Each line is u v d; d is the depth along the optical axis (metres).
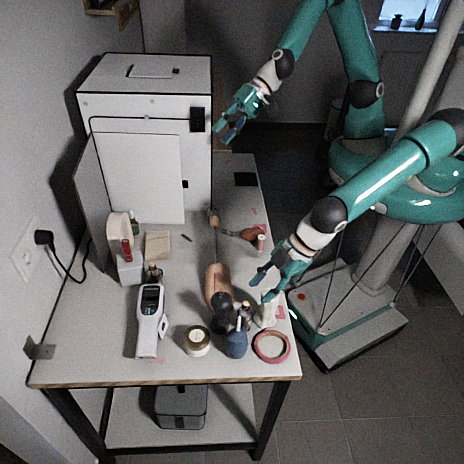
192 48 3.001
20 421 0.787
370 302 1.662
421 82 0.952
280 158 3.110
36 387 0.775
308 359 1.678
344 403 1.530
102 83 0.989
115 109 0.970
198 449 1.219
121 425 1.250
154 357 0.777
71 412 0.912
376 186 0.623
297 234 0.691
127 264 0.936
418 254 2.256
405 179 0.631
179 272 1.018
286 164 3.036
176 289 0.971
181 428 1.237
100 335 0.855
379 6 2.849
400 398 1.556
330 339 1.579
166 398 1.166
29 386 0.800
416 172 0.632
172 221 1.169
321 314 1.600
